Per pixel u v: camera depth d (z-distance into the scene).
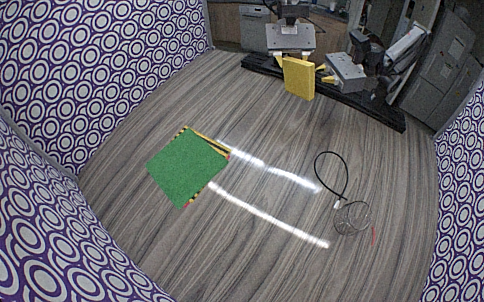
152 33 0.607
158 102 0.733
